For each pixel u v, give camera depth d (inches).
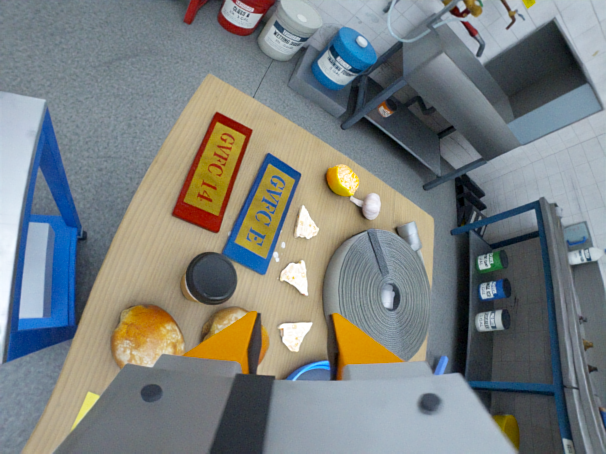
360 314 21.31
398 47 71.25
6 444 28.49
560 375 50.73
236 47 67.02
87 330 13.49
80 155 42.24
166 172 18.40
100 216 42.14
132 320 13.45
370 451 2.22
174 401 2.71
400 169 88.01
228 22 64.63
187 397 2.79
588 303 64.16
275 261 20.96
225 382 3.10
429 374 3.61
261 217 20.71
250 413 2.54
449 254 90.69
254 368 4.88
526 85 69.53
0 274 11.71
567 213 77.90
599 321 60.85
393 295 23.98
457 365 79.32
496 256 79.82
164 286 16.54
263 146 23.12
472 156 101.98
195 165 19.13
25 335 13.60
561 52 59.68
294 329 19.80
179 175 18.84
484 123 64.25
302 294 21.38
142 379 2.96
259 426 2.37
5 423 28.85
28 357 31.58
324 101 74.51
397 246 25.58
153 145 49.98
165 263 16.93
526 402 67.09
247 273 19.61
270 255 20.34
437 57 53.72
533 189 91.27
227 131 21.09
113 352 12.88
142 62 52.41
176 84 55.54
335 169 24.02
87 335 13.42
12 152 13.20
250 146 22.47
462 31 64.52
